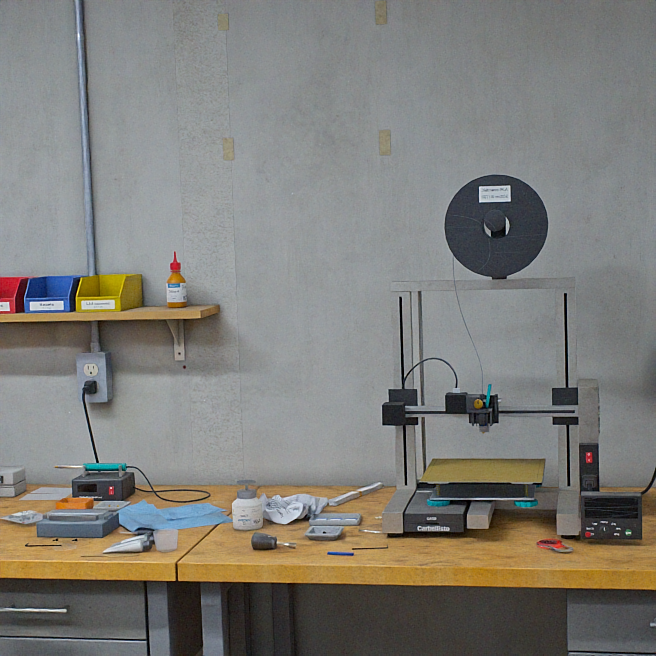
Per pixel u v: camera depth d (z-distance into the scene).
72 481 3.106
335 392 3.164
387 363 3.136
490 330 3.086
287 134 3.126
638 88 2.976
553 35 2.998
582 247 3.031
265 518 2.841
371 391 3.149
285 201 3.142
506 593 3.138
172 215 3.194
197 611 2.963
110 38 3.179
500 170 3.047
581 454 2.717
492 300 3.078
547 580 2.432
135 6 3.161
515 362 3.082
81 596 2.644
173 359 3.228
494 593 3.143
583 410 2.727
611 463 3.066
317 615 3.225
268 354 3.185
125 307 3.106
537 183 3.035
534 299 3.061
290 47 3.105
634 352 3.033
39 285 3.207
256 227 3.160
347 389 3.159
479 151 3.051
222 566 2.540
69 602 2.650
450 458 2.925
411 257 3.102
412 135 3.075
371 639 3.207
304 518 2.868
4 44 3.227
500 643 3.152
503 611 3.143
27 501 3.127
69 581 2.646
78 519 2.785
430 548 2.592
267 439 3.205
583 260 3.033
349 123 3.098
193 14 3.138
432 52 3.049
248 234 3.165
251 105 3.134
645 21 2.960
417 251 3.098
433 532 2.712
